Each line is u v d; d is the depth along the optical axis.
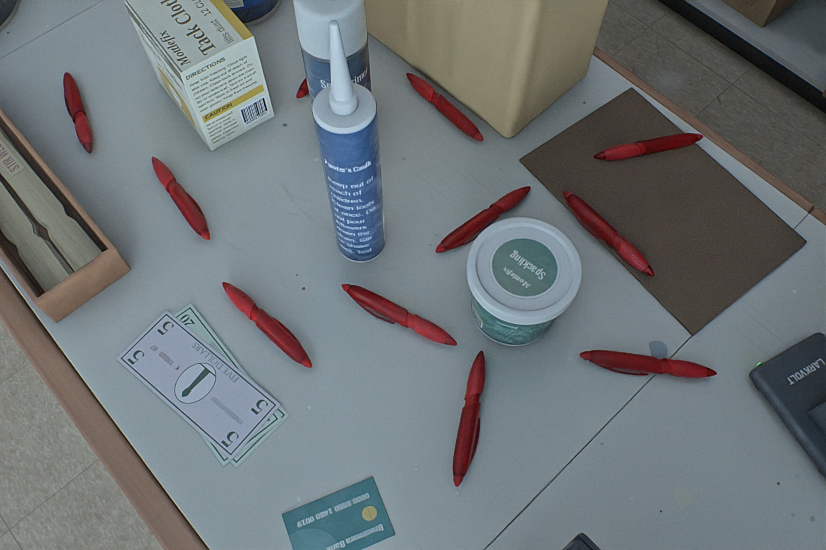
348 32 0.643
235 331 0.701
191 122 0.803
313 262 0.737
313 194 0.775
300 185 0.780
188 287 0.723
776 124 1.984
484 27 0.708
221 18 0.723
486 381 0.679
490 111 0.798
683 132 0.811
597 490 0.633
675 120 0.823
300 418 0.662
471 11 0.707
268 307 0.713
